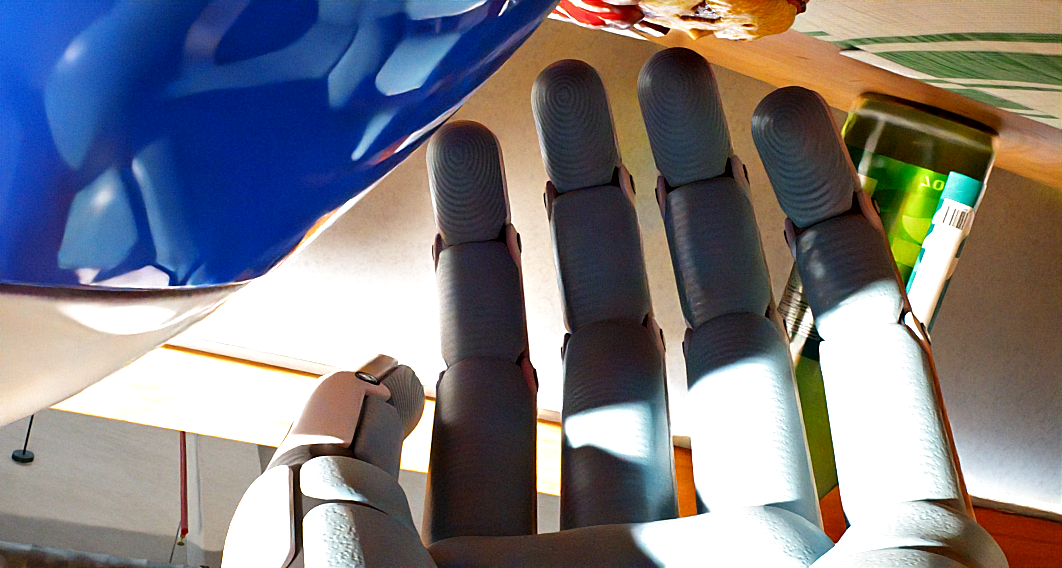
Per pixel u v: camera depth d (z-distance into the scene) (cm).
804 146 15.3
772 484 13.9
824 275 15.2
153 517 497.9
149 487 526.0
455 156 18.3
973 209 50.6
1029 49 25.1
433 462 16.3
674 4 24.3
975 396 77.9
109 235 7.8
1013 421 79.7
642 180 65.0
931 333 75.1
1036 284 76.9
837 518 74.1
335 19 7.1
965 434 78.6
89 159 7.1
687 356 16.8
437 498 15.5
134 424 593.7
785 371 15.8
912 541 10.8
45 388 9.6
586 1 25.5
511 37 9.3
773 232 68.9
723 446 14.7
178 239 8.2
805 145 15.3
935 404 13.7
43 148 6.8
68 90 6.6
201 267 8.8
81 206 7.4
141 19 6.4
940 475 12.7
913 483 12.5
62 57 6.4
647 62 17.5
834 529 74.2
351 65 7.6
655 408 16.4
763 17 24.8
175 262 8.5
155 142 7.2
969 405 77.9
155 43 6.5
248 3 6.6
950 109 48.5
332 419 14.3
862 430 13.5
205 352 58.1
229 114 7.3
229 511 470.7
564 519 15.2
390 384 17.4
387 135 9.0
